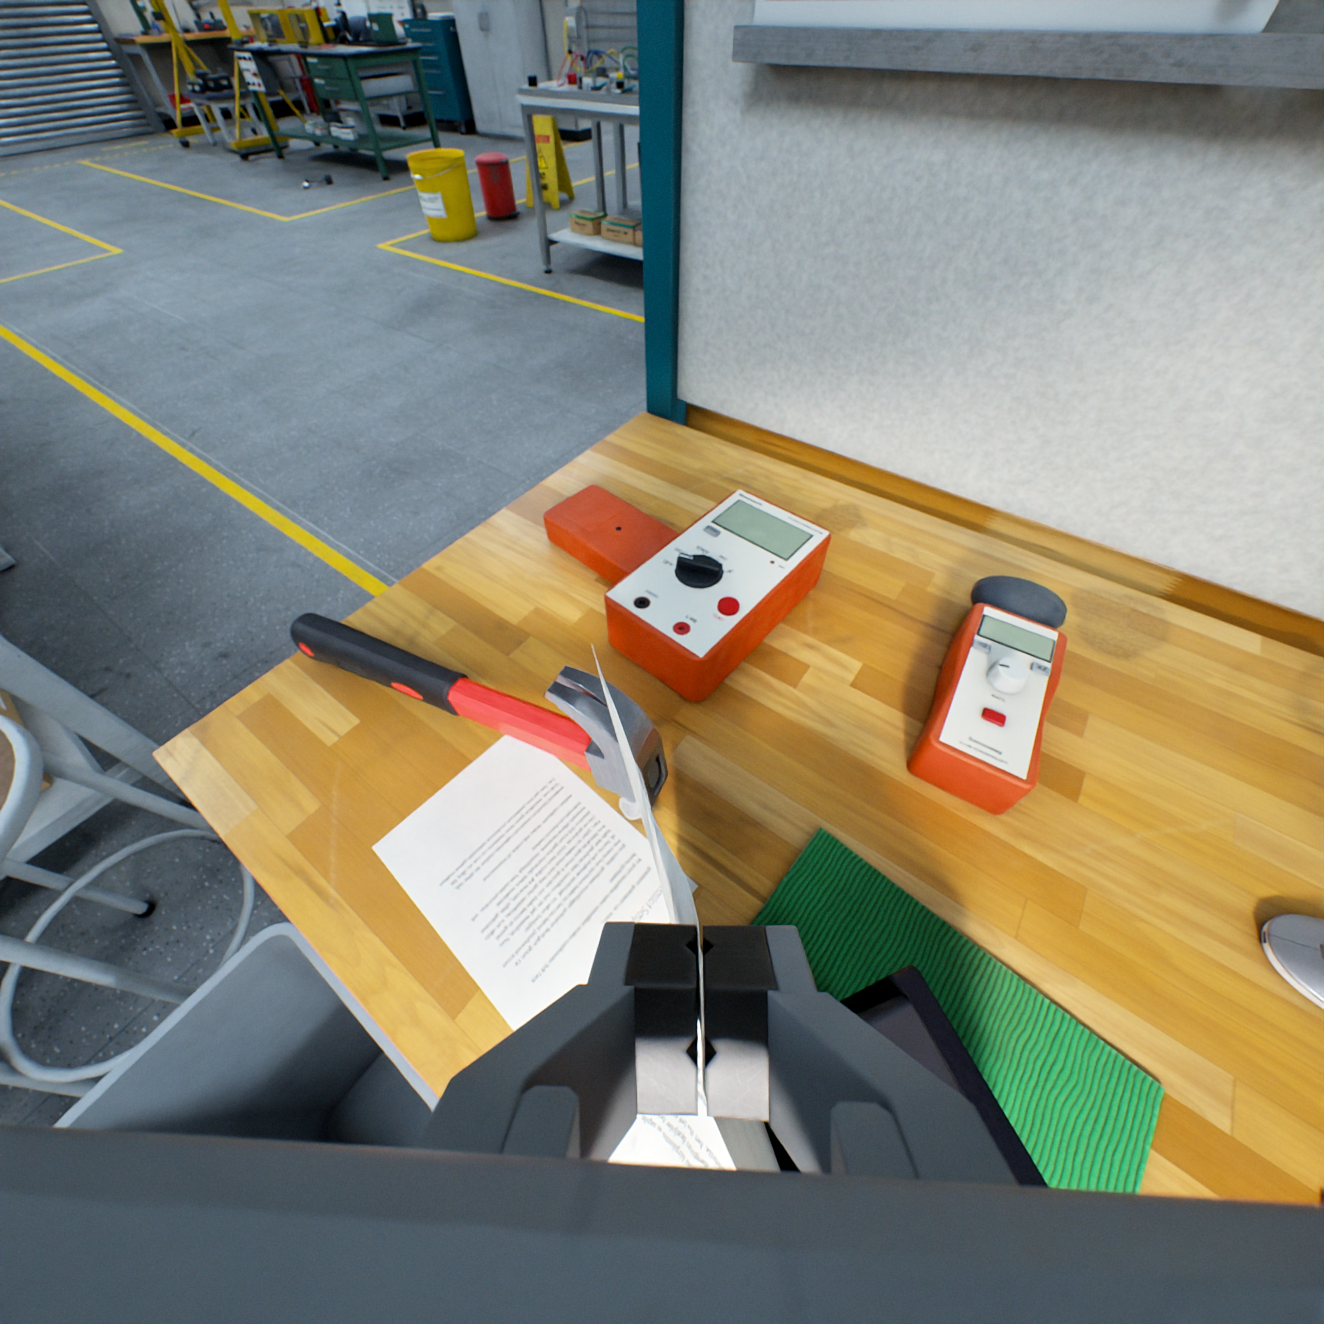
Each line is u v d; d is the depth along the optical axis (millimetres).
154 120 7226
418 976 322
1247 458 422
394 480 2119
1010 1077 285
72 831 1258
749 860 360
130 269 3769
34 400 2588
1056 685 389
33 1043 1006
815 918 334
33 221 4603
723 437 745
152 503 2053
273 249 3994
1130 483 477
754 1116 72
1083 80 356
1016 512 548
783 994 70
